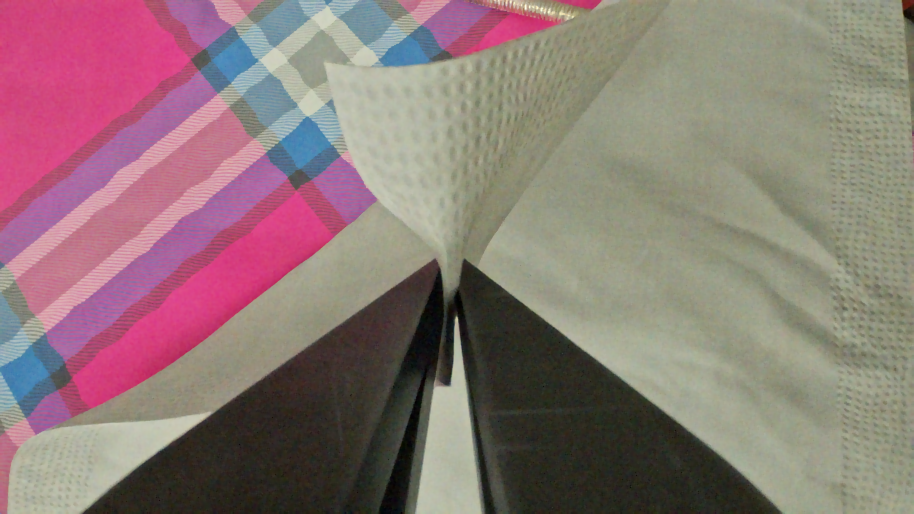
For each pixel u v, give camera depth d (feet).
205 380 0.480
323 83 0.749
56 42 0.832
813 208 0.616
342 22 0.767
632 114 0.672
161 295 0.709
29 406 0.700
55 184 0.771
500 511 0.175
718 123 0.654
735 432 0.574
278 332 0.523
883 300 0.584
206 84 0.776
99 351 0.703
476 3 0.723
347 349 0.231
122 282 0.721
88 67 0.813
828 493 0.550
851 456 0.552
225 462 0.170
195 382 0.483
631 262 0.631
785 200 0.623
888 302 0.583
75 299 0.725
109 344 0.704
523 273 0.647
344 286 0.546
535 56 0.260
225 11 0.800
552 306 0.633
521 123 0.283
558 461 0.167
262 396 0.201
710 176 0.641
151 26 0.813
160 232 0.730
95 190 0.759
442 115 0.232
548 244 0.650
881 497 0.550
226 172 0.739
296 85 0.754
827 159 0.626
